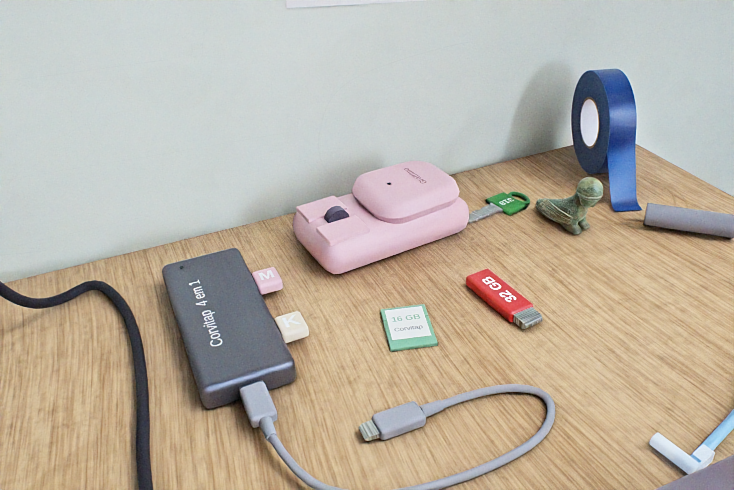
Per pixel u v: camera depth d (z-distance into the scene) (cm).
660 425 30.1
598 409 31.0
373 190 41.3
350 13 42.3
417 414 30.3
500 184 48.6
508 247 42.0
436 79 46.9
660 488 25.1
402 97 46.6
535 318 35.6
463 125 49.7
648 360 33.5
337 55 43.3
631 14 50.8
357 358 34.4
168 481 28.6
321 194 47.9
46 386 33.6
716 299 37.1
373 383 32.9
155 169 42.3
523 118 51.6
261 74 41.9
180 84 40.3
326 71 43.5
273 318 35.6
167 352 35.3
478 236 43.2
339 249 38.9
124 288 40.0
